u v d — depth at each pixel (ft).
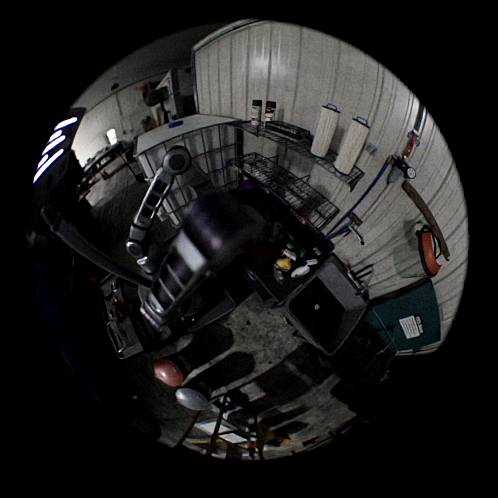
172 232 6.573
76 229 4.809
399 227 1.482
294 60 0.825
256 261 3.193
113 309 2.496
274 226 2.611
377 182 1.558
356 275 3.008
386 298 2.180
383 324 2.036
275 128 1.985
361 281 2.912
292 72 1.154
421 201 0.807
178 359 3.172
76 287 3.225
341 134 1.610
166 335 3.984
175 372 2.541
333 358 1.970
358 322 2.437
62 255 2.631
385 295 2.203
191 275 0.895
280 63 1.057
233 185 5.219
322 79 0.936
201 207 0.673
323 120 1.120
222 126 3.008
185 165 1.374
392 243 1.705
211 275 5.061
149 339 3.712
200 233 0.683
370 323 2.468
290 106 1.901
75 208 4.868
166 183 1.437
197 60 1.750
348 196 2.287
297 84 1.361
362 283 2.894
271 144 3.175
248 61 1.316
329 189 2.626
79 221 5.313
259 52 0.918
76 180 4.742
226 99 3.004
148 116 14.882
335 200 2.645
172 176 1.417
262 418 2.206
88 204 7.172
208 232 0.661
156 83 9.688
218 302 4.556
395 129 0.651
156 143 2.349
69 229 0.458
